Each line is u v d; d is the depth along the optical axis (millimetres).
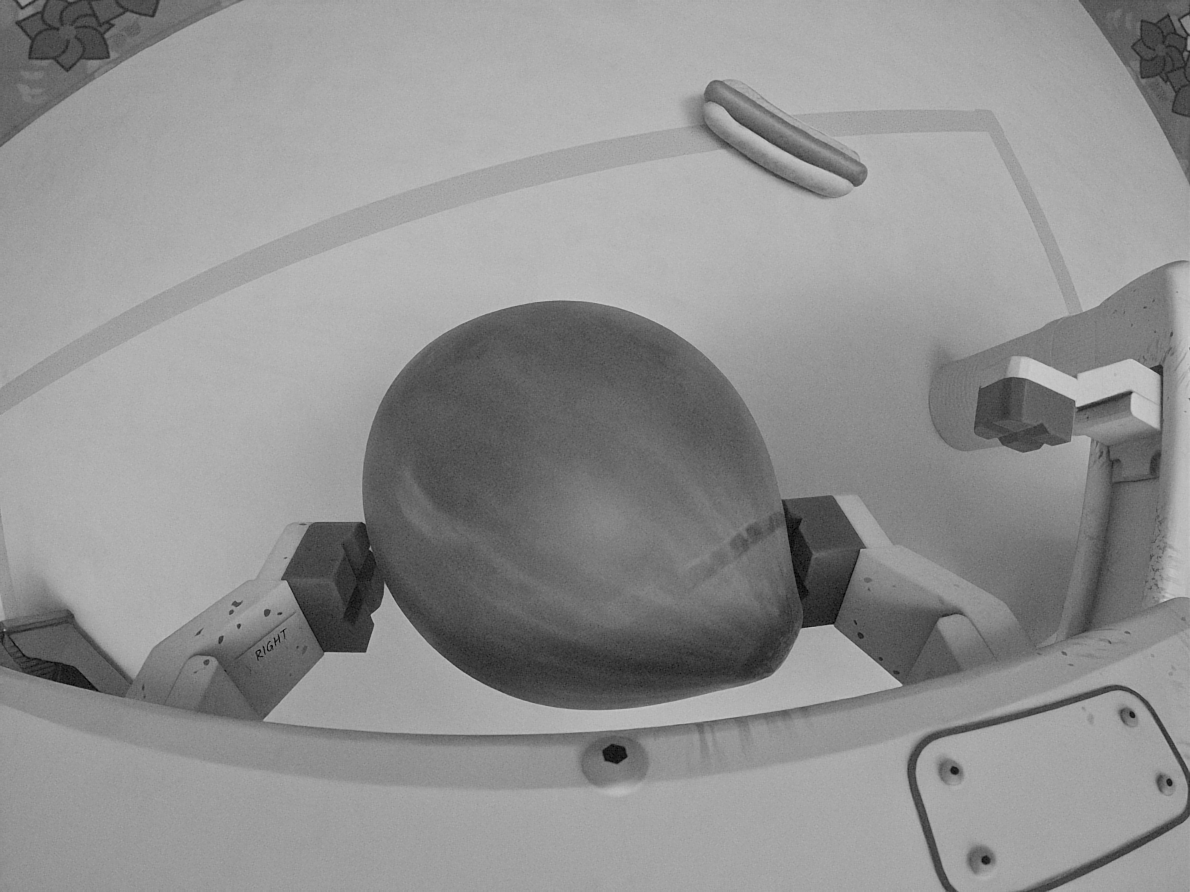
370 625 88
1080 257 383
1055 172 392
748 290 346
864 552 78
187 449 306
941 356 355
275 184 329
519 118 347
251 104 334
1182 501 76
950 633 61
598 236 342
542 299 335
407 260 330
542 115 349
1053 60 419
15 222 305
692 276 344
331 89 339
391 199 334
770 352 343
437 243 333
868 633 81
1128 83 439
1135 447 95
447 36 351
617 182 347
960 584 69
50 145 315
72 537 290
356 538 86
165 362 310
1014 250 373
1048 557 348
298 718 296
